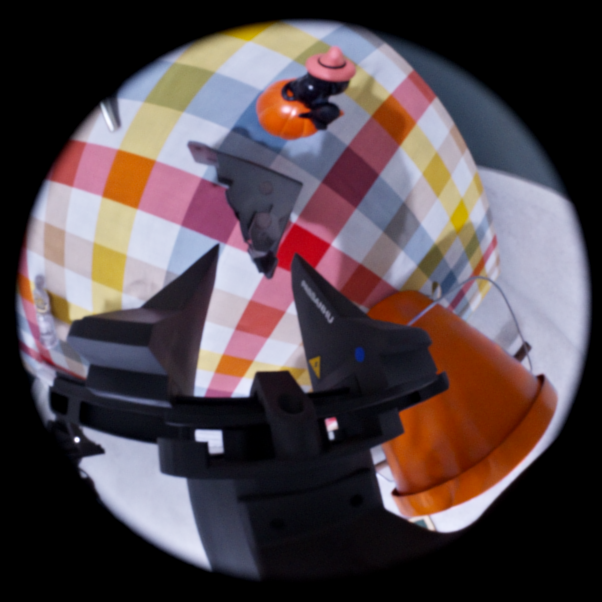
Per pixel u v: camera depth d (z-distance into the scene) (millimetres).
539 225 177
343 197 179
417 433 143
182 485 891
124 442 849
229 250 179
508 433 74
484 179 227
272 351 278
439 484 93
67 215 84
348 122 131
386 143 150
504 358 132
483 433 92
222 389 301
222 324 226
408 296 263
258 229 119
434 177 185
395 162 166
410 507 99
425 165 173
